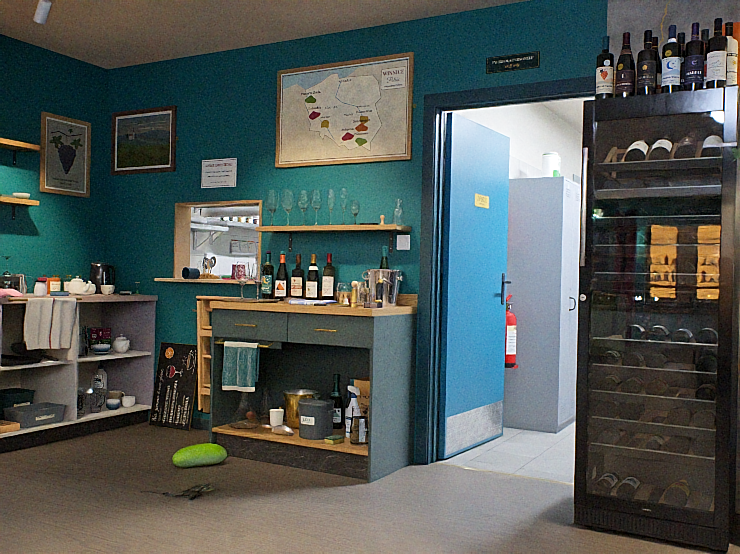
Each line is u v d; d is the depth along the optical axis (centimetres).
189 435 484.4
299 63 467.9
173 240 518.1
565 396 533.5
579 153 743.0
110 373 543.0
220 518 321.3
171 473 391.7
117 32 465.7
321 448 396.0
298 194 467.4
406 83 430.3
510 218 534.8
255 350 411.1
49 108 507.8
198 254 639.7
